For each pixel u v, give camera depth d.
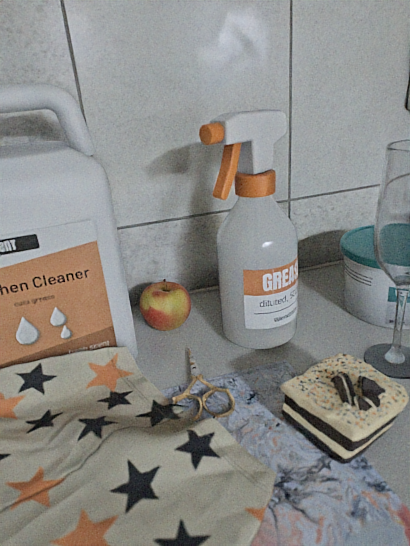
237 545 0.301
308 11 0.537
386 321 0.518
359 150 0.627
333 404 0.354
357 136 0.618
